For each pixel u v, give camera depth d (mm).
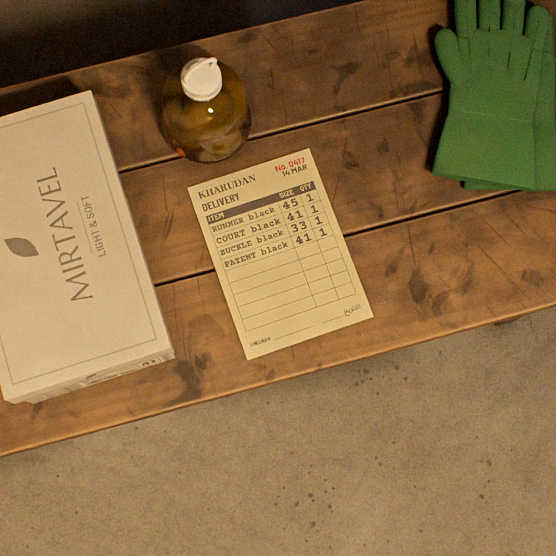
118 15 1499
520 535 1316
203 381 942
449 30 1005
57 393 918
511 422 1354
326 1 1511
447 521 1319
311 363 948
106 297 859
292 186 990
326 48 1032
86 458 1331
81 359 845
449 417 1354
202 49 1029
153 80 1019
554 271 976
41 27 1491
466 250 979
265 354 949
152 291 861
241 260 969
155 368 944
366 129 1010
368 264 974
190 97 881
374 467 1335
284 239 975
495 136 977
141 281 863
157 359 914
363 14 1043
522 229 986
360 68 1027
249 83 1021
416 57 1032
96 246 870
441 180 997
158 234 978
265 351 947
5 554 1297
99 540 1304
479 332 1385
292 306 959
